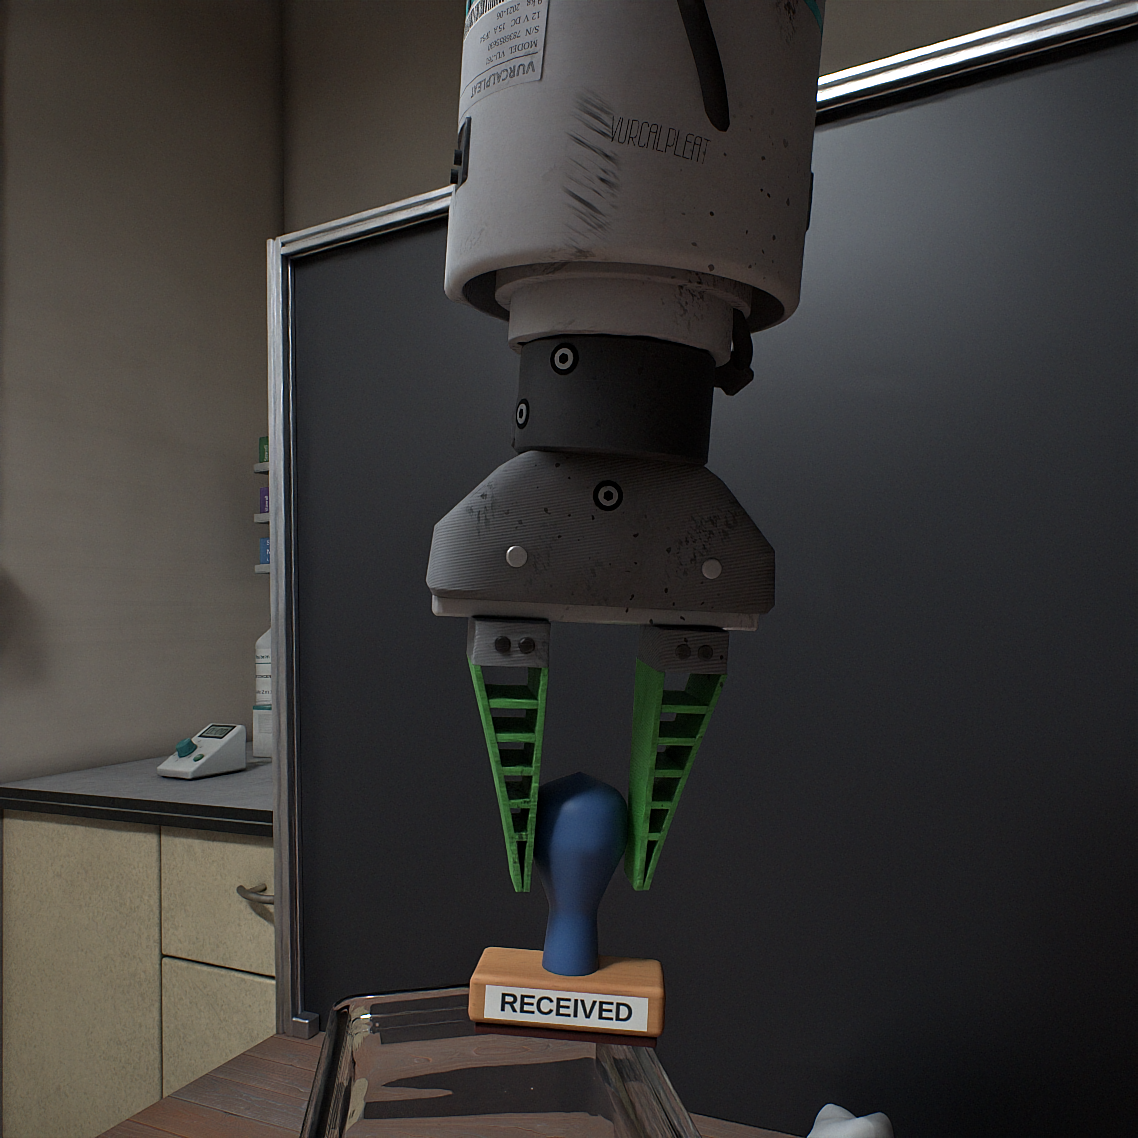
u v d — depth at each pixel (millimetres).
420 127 1737
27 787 1245
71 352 1438
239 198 1781
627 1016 248
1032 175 619
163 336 1599
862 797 650
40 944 1231
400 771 833
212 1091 753
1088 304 600
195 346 1662
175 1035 1104
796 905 668
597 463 239
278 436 893
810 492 677
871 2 1355
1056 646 600
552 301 227
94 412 1469
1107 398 593
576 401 228
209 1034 1078
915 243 651
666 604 245
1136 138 592
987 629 619
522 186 210
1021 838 604
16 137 1376
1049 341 610
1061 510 602
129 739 1490
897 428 651
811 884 663
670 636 250
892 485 651
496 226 215
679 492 243
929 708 633
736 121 206
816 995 658
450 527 233
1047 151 615
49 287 1411
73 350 1442
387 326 863
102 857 1180
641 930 721
